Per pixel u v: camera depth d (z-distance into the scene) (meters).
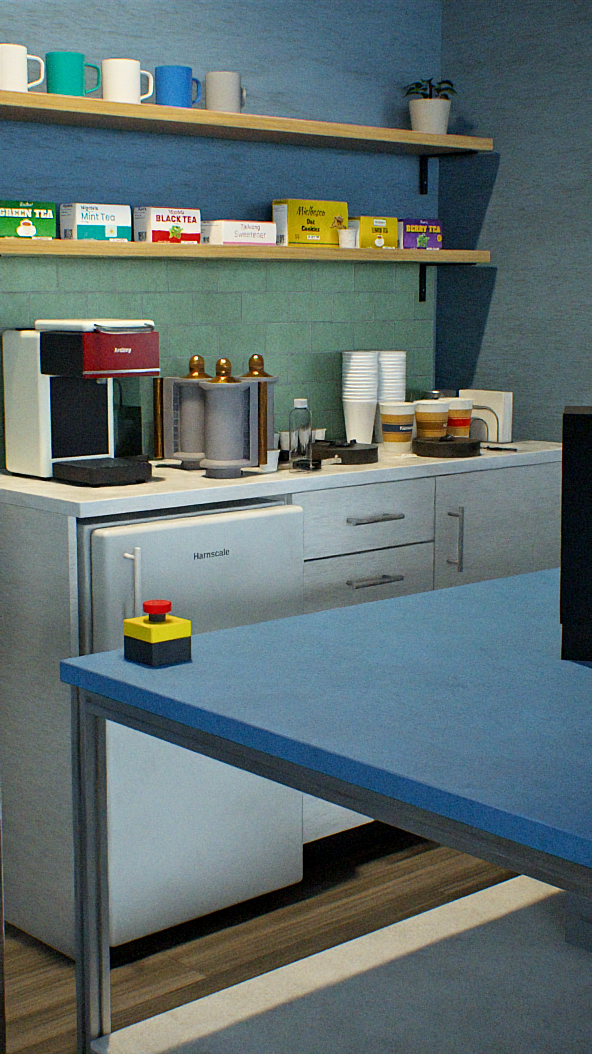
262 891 3.156
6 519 2.972
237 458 3.124
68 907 2.950
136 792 2.900
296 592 3.121
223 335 3.641
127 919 2.923
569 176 3.773
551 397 3.884
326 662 2.100
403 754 1.688
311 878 3.360
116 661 2.104
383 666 2.079
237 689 1.958
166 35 3.441
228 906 3.101
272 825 3.153
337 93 3.809
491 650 2.172
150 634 2.072
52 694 2.914
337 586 3.279
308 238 3.597
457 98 4.012
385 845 3.558
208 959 2.957
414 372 4.101
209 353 3.618
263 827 3.136
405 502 3.392
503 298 3.966
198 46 3.504
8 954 2.979
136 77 3.219
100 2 3.315
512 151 3.895
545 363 3.887
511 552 3.663
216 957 2.965
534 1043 2.165
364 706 1.880
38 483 3.037
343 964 2.412
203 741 1.908
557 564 3.790
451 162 4.050
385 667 2.073
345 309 3.901
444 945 2.483
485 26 3.919
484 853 1.552
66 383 3.068
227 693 1.939
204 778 3.012
